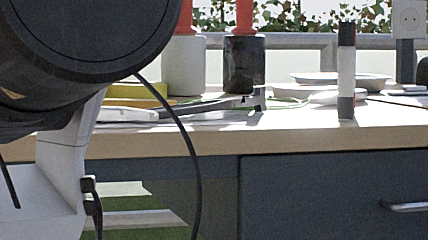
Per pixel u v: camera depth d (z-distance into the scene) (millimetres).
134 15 479
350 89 1214
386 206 1151
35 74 463
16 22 446
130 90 1500
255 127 1121
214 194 1223
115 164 1078
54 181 720
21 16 448
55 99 506
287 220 1137
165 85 1544
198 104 1263
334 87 1577
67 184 695
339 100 1219
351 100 1217
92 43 465
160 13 487
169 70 1583
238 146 1101
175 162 1097
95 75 464
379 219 1172
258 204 1124
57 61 454
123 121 1155
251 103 1280
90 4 467
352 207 1160
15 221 657
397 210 1135
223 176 1115
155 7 486
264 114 1272
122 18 475
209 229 1251
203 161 1106
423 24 1984
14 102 522
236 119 1203
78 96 506
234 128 1109
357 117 1248
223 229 1186
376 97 1542
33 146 1034
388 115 1278
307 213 1143
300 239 1144
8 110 533
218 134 1093
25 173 734
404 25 1972
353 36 1210
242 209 1120
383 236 1176
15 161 1033
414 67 2009
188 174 1103
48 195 704
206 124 1142
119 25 474
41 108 534
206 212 1264
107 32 470
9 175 680
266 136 1109
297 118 1220
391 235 1179
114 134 1059
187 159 1101
